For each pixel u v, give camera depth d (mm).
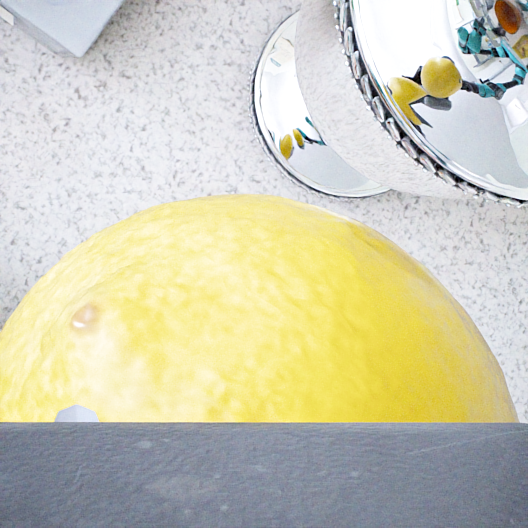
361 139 324
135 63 443
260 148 455
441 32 272
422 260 472
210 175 449
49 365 101
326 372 97
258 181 455
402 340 102
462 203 478
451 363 106
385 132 303
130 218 117
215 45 451
